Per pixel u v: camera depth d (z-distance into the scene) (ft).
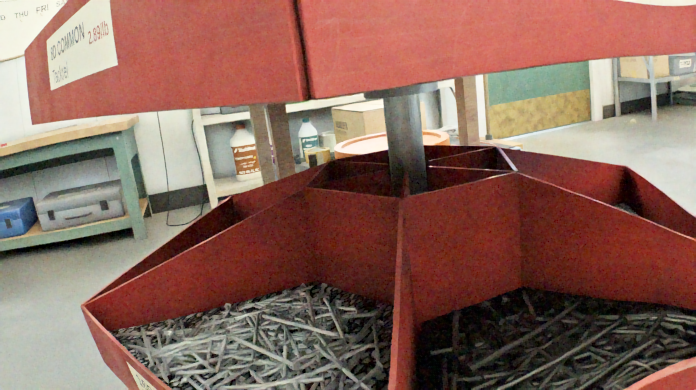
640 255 1.245
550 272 1.474
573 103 9.652
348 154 3.591
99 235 6.228
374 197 1.411
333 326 1.366
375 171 1.881
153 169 6.956
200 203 7.269
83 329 3.509
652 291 1.223
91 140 5.450
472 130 3.503
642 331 1.066
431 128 8.520
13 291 4.276
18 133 6.110
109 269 4.912
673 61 9.424
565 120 9.638
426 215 1.381
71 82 0.868
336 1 0.416
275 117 2.965
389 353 1.197
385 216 1.400
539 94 9.288
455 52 0.467
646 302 1.224
